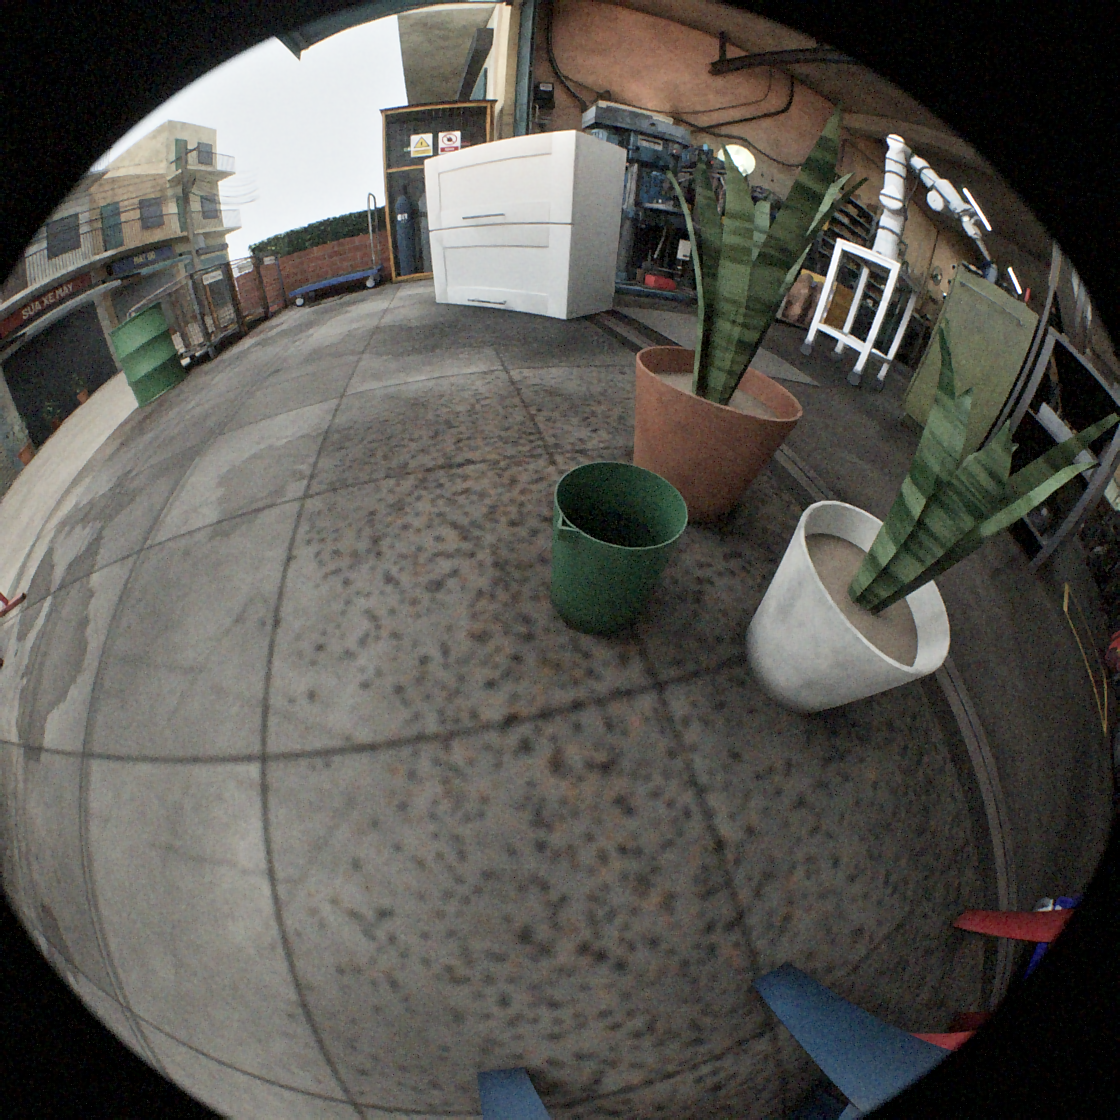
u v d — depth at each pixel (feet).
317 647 1.154
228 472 1.813
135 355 2.592
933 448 0.446
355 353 3.051
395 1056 0.376
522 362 2.704
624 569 0.918
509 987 0.583
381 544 1.446
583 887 0.771
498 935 0.681
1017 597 1.486
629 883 0.776
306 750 0.941
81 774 0.618
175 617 1.169
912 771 0.875
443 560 1.404
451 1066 0.381
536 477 1.731
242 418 2.302
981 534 0.472
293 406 2.328
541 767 0.973
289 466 1.806
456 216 3.187
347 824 0.827
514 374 2.530
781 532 1.600
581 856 0.824
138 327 2.327
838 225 6.269
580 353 2.913
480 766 0.967
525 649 1.195
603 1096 0.307
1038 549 2.174
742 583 1.395
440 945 0.648
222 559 1.377
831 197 0.511
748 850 0.808
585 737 1.029
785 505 1.736
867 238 6.208
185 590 1.259
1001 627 1.289
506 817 0.884
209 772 0.832
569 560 0.993
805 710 1.014
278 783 0.864
